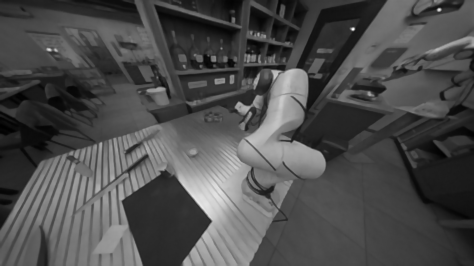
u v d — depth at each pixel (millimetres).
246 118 648
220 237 387
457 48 827
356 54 1901
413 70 1046
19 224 400
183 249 359
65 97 1778
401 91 1761
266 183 333
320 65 2318
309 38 2226
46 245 363
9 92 1569
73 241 368
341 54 2024
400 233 926
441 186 1061
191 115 1178
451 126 1391
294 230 921
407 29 1491
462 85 894
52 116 1188
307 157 235
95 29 3804
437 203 1135
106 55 6491
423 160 1415
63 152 1553
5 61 3110
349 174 1394
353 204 1103
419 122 1782
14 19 2908
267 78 338
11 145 1063
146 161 651
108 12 3803
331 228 940
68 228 395
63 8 3257
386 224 975
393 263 786
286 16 1848
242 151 271
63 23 3377
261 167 270
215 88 1570
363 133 2201
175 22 1000
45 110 1175
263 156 249
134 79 4833
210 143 819
